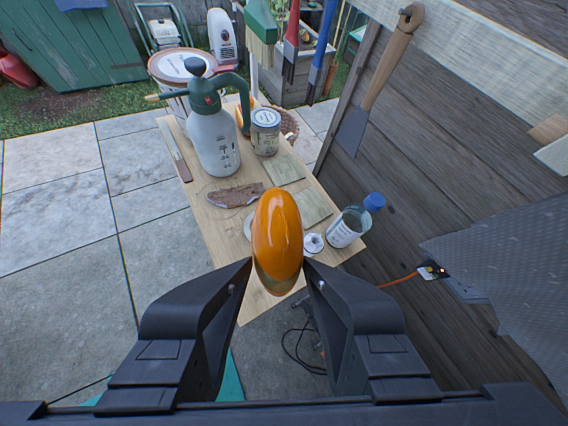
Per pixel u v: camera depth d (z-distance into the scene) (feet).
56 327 3.074
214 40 6.089
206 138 1.559
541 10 0.987
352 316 0.213
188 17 6.687
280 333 3.443
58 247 3.621
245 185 1.978
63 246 3.641
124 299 3.375
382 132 2.065
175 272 3.687
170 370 0.174
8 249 3.495
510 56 0.649
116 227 3.947
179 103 1.793
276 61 5.532
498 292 0.847
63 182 4.243
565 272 0.599
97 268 3.545
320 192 2.126
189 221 4.203
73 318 3.157
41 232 3.705
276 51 5.338
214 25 5.828
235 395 2.945
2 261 3.395
